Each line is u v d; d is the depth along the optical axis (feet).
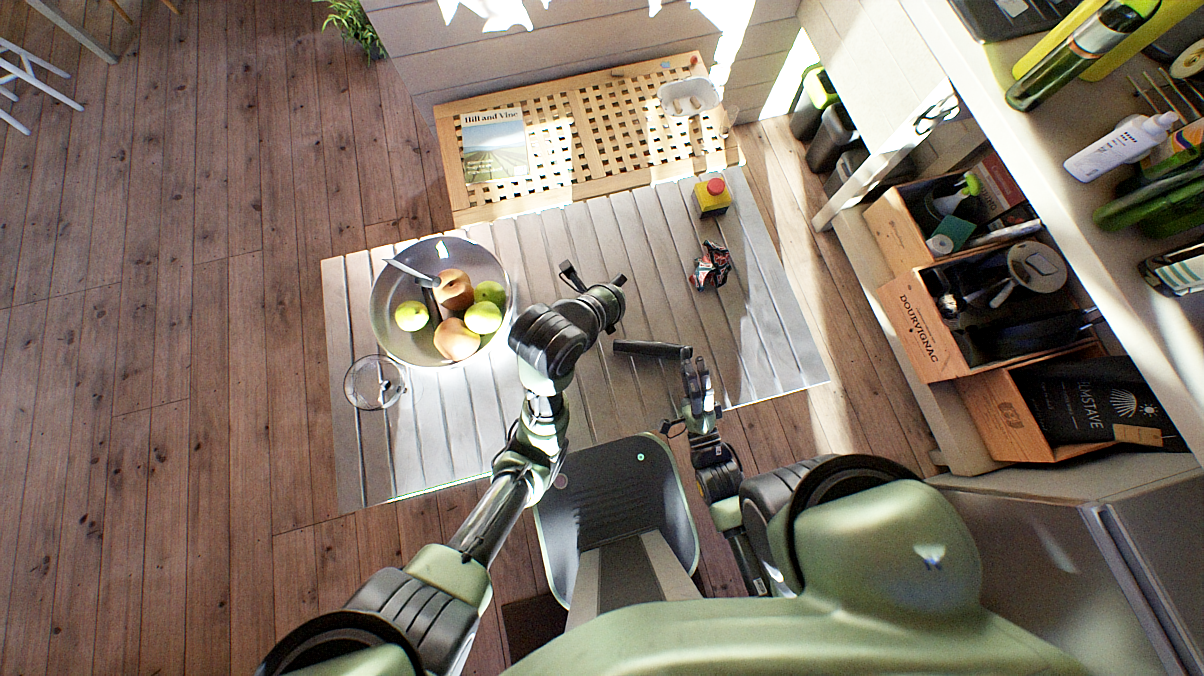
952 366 4.321
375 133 6.559
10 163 6.407
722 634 0.897
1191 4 2.548
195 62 6.984
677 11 4.522
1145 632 2.932
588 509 4.188
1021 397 4.091
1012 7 3.272
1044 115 3.003
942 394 4.752
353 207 6.169
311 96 6.772
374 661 0.964
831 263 5.892
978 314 4.963
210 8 7.340
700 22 4.721
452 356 2.647
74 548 4.855
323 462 5.129
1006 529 3.798
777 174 6.325
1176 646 2.872
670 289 3.065
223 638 4.594
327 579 4.758
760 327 2.979
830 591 0.990
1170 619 2.876
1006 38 3.195
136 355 5.524
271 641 4.584
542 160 4.464
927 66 3.532
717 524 2.369
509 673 0.984
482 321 2.614
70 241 6.014
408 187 6.270
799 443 5.185
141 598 4.707
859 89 4.283
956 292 4.985
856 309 5.692
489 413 2.807
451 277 2.783
